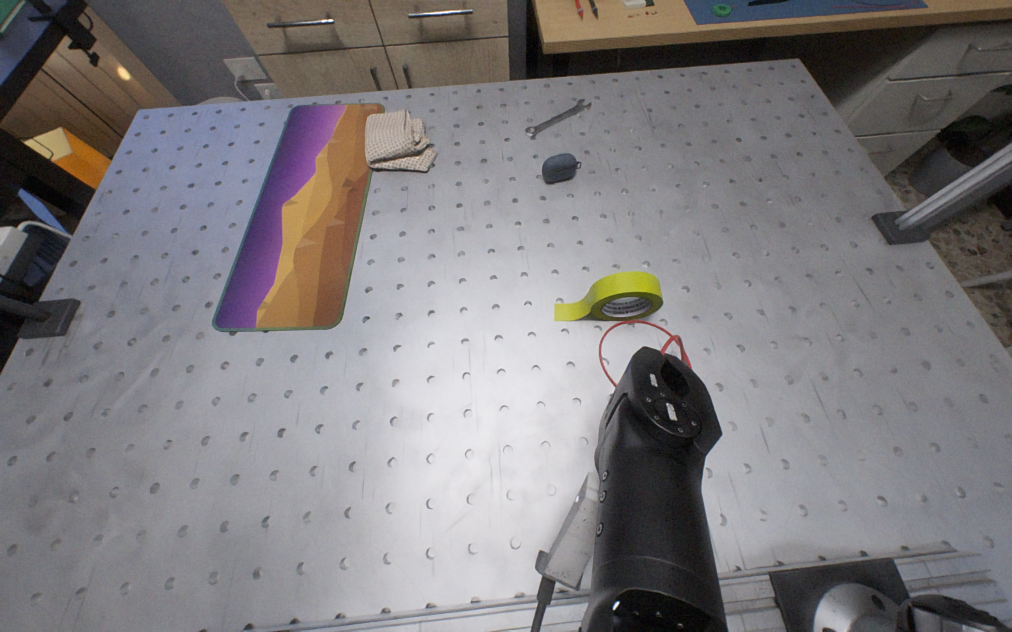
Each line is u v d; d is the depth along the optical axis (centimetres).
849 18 81.6
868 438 46.0
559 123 71.6
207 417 48.3
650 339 52.1
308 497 44.1
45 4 82.1
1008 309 131.6
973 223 148.0
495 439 46.6
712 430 24.2
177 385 50.2
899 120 112.5
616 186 64.5
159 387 50.1
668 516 19.0
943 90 104.0
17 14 83.5
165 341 53.7
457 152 68.6
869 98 105.0
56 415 48.7
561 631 35.8
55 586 40.6
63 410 49.0
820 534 41.7
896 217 59.3
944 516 42.3
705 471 45.8
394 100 75.3
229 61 135.1
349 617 38.9
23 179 75.0
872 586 35.9
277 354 51.9
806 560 40.7
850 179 64.4
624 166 66.5
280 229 61.1
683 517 19.1
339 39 97.5
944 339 51.5
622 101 74.2
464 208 62.8
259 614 39.3
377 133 65.5
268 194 64.5
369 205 63.4
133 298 56.2
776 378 49.5
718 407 47.9
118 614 39.5
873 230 59.7
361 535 42.3
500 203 63.2
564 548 27.6
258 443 46.8
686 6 84.6
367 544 41.9
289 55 99.8
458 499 43.8
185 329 53.8
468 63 106.6
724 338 52.0
